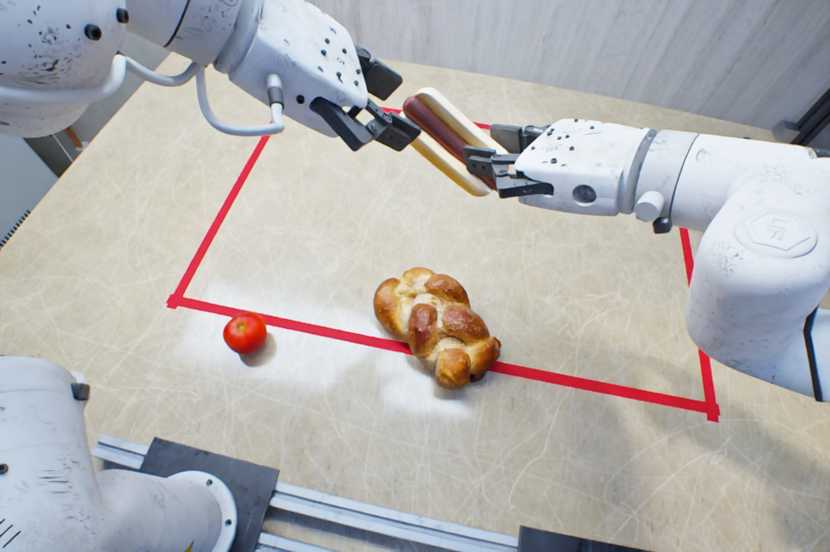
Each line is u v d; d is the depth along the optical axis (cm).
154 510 34.0
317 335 65.4
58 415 27.4
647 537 52.3
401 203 79.8
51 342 63.0
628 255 75.5
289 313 67.1
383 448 57.2
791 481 56.1
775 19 77.2
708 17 80.2
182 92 95.4
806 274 21.2
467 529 49.8
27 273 69.1
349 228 76.3
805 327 24.0
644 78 94.2
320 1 95.0
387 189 81.5
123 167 82.5
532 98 98.4
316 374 62.2
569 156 35.6
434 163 45.9
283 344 64.4
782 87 87.9
